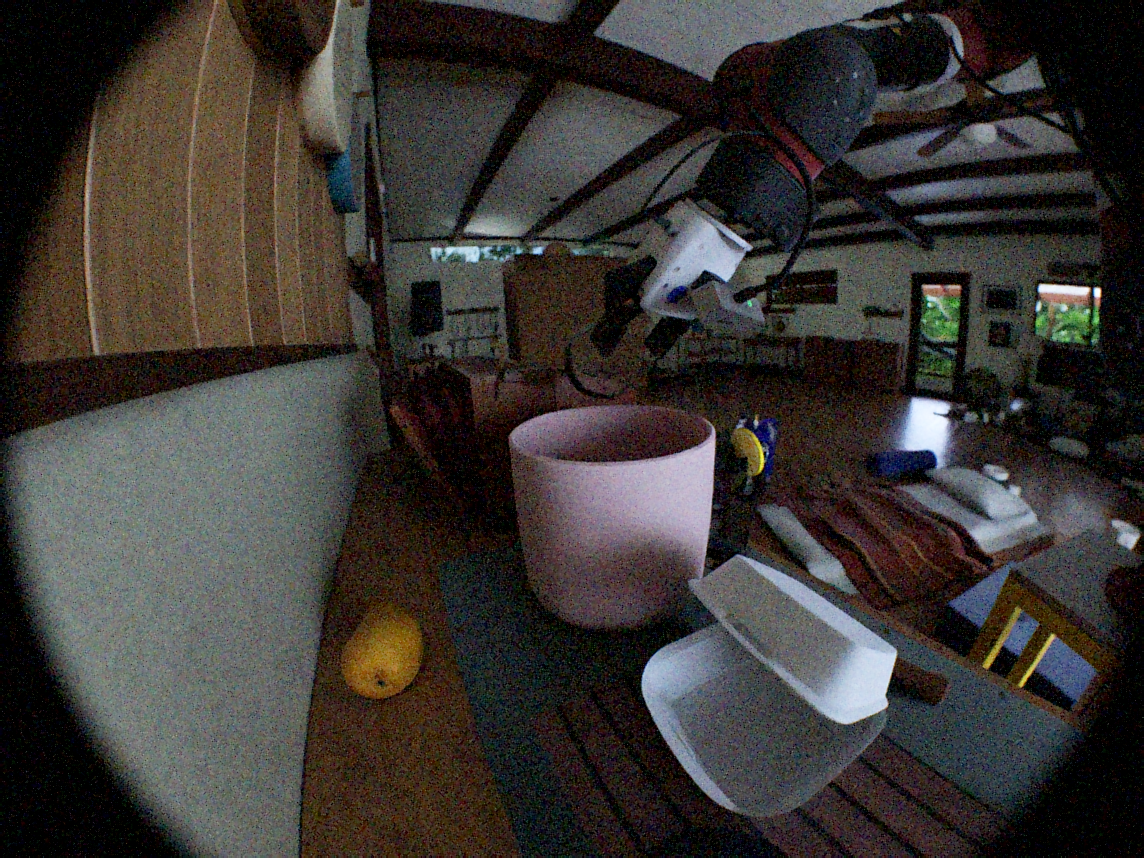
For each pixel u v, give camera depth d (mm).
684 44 1415
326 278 566
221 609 161
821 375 6323
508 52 1224
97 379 75
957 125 1361
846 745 157
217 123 151
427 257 5149
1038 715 125
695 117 1850
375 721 224
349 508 603
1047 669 502
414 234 4777
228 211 194
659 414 419
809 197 202
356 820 144
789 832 132
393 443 1679
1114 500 1184
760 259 7442
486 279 5663
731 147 232
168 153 108
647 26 1291
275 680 193
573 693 263
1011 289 3240
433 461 472
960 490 1649
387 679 233
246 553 214
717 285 261
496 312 5867
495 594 391
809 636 151
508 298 5635
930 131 1543
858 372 5681
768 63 197
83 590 64
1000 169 1678
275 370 340
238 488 224
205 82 121
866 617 292
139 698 72
